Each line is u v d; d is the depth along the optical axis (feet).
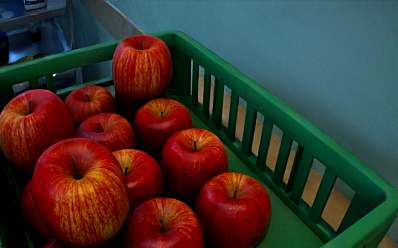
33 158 0.924
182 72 1.691
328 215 1.264
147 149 1.325
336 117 1.299
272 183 1.289
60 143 0.785
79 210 0.701
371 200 0.880
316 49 1.291
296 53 1.397
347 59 1.170
